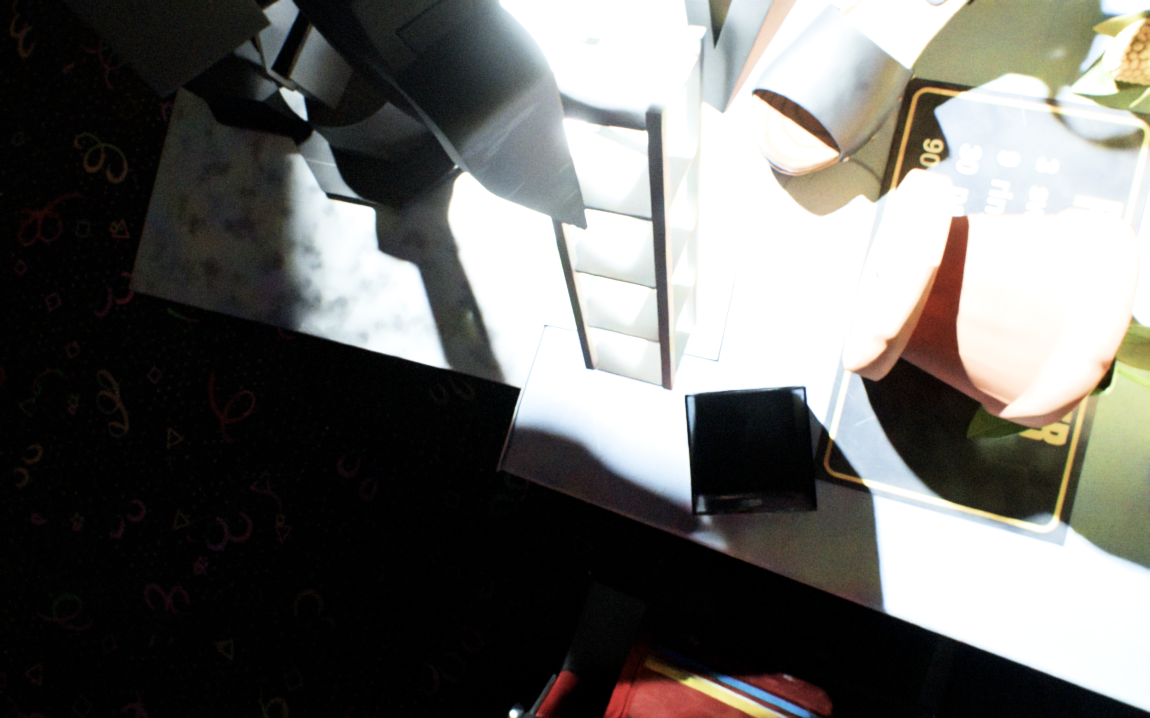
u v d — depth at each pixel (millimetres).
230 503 1556
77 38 1713
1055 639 434
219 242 647
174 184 660
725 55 159
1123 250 331
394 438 1492
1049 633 435
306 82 501
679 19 504
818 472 466
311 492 1521
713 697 504
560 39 596
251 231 641
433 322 602
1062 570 436
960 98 464
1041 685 793
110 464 1620
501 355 589
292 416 1540
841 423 465
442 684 1439
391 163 609
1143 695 424
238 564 1543
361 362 1517
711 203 491
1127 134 444
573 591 1400
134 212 1651
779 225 482
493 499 1443
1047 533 438
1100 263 330
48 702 1612
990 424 442
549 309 507
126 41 68
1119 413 435
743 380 480
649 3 511
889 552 456
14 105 1736
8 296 1704
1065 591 435
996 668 906
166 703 1555
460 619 1440
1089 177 446
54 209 1694
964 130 462
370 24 81
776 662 616
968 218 373
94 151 1683
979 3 466
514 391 1448
